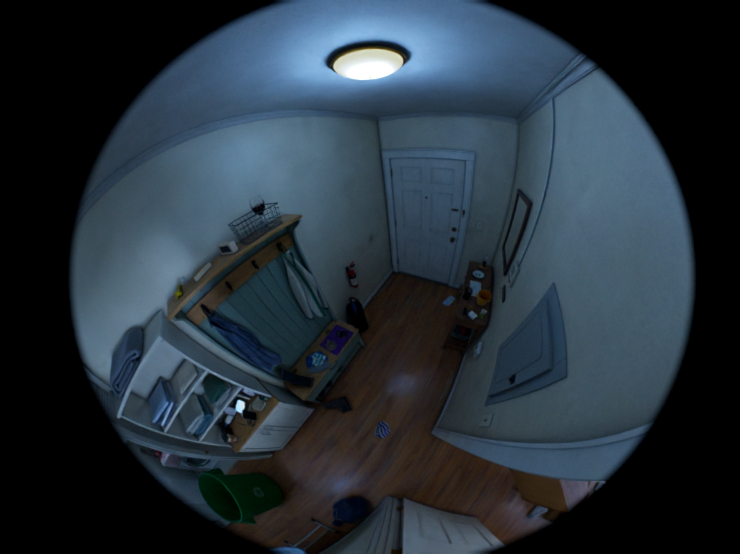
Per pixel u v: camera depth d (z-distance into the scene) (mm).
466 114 1067
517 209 1163
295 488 642
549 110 293
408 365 1901
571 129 210
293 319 1432
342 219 1694
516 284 952
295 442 1156
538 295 594
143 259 317
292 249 1246
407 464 979
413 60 284
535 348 438
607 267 188
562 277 419
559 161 393
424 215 2212
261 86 278
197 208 554
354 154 1480
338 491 699
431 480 780
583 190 272
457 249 2289
